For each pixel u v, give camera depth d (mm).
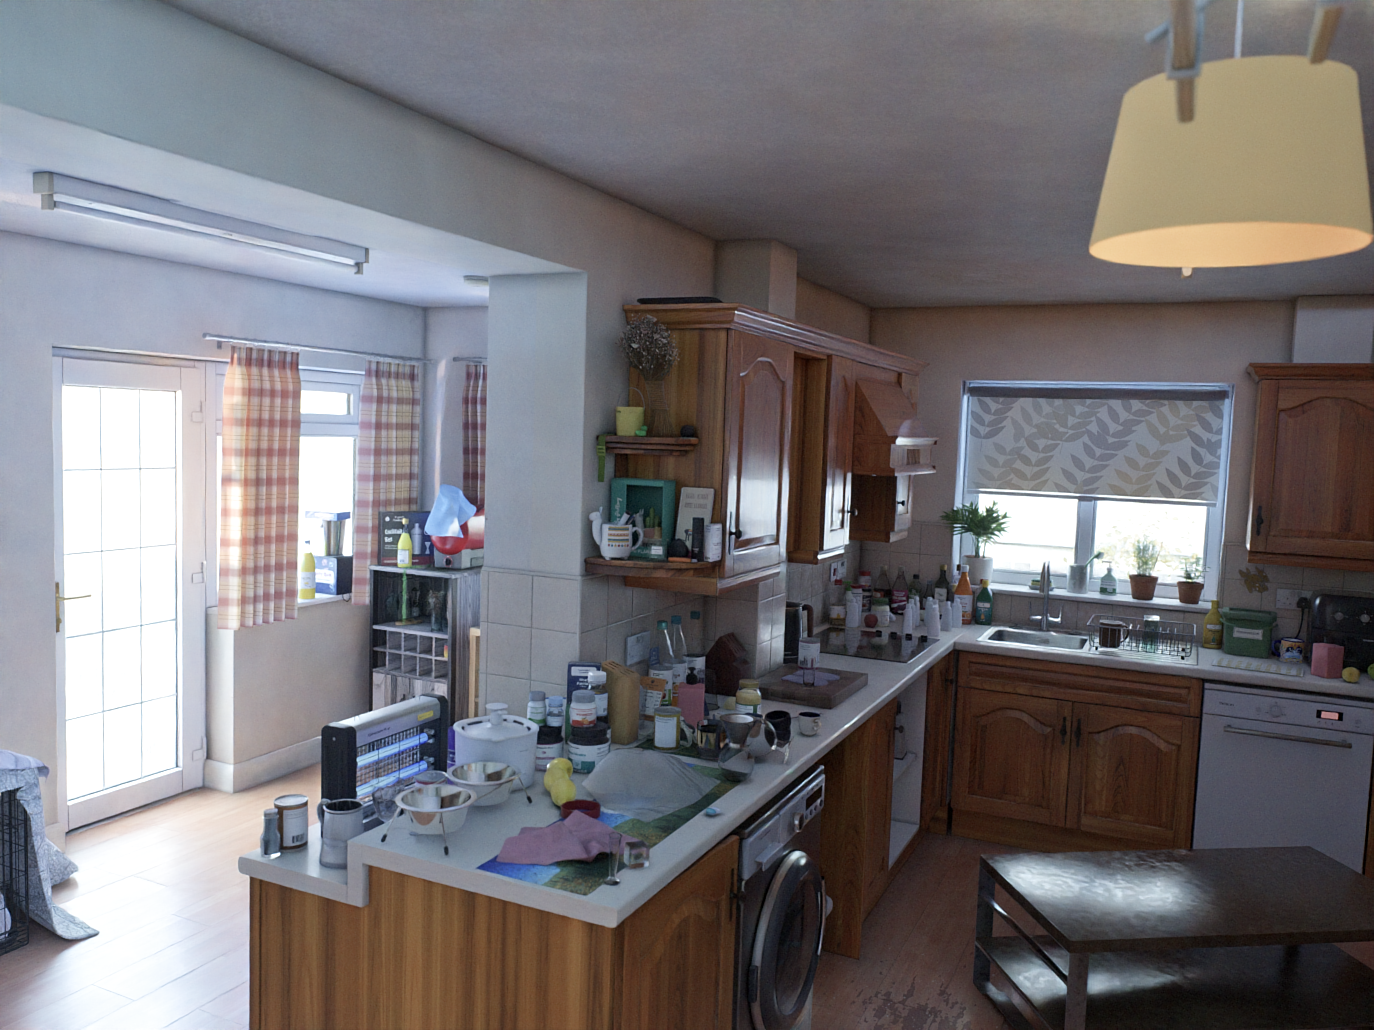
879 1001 3429
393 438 5805
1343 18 1617
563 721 2796
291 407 5116
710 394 3080
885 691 3761
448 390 6125
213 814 4836
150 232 3913
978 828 4838
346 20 1765
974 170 2604
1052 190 2782
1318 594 4445
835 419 3961
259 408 4939
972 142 2360
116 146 1722
